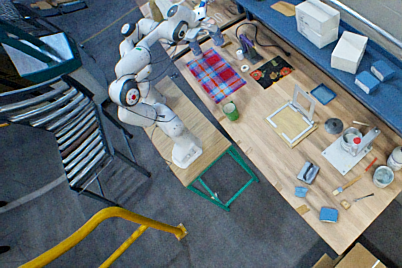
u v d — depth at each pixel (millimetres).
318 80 1628
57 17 3151
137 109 915
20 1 3240
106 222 1828
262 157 1364
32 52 1550
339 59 1004
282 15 1199
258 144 1395
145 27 1222
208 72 1594
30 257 1601
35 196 1822
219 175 2195
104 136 1571
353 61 990
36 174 1919
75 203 1840
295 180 1324
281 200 2152
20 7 2283
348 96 1590
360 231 1236
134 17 3185
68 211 1794
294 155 1385
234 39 1749
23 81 2353
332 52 1103
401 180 1373
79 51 1936
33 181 1885
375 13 1022
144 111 956
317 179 1337
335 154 1398
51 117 1390
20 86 1709
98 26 3099
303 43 1115
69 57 1676
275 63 1661
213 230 1977
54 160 2007
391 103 1005
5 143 2049
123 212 1178
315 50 1100
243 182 2189
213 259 1871
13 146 2039
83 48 2839
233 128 1425
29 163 1966
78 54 1814
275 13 1204
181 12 949
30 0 3287
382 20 1022
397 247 2055
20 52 1653
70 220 1760
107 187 1984
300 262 1941
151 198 2020
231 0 2006
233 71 1610
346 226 1241
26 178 1894
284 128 1440
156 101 1480
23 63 1597
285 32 1141
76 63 1729
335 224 1241
